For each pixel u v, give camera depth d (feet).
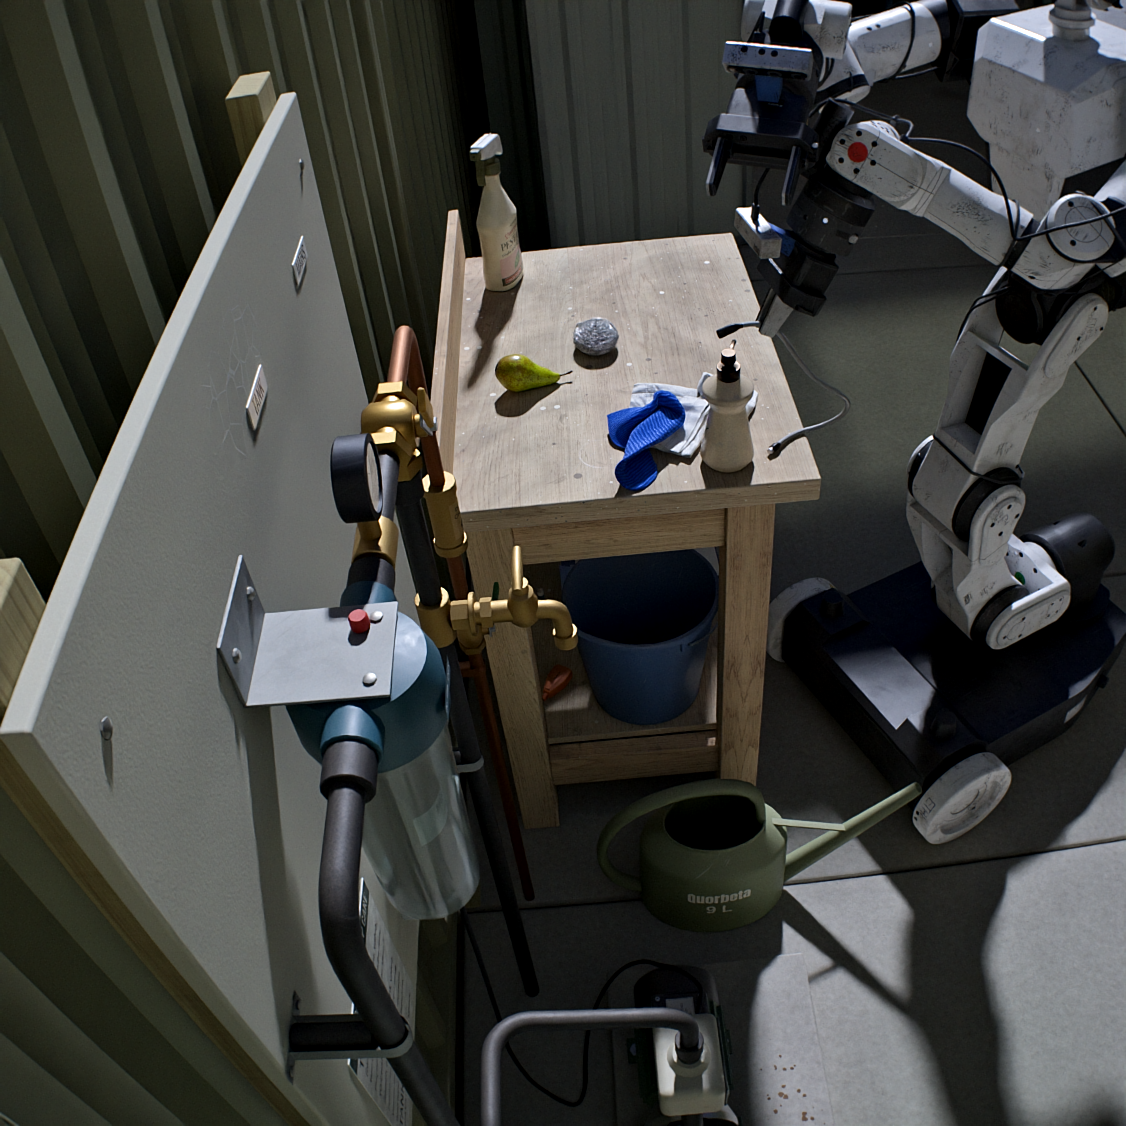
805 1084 5.280
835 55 3.774
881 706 6.499
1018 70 4.221
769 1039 5.484
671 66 10.441
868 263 11.671
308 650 2.512
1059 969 5.751
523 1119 5.470
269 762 2.553
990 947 5.913
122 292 2.438
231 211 2.667
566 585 6.187
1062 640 6.818
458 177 11.201
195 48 3.159
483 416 5.279
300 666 2.477
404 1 7.708
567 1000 5.961
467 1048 5.793
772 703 7.388
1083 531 6.669
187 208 2.935
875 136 3.754
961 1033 5.561
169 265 2.901
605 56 10.116
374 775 2.324
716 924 6.108
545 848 6.716
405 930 3.909
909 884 6.278
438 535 4.345
